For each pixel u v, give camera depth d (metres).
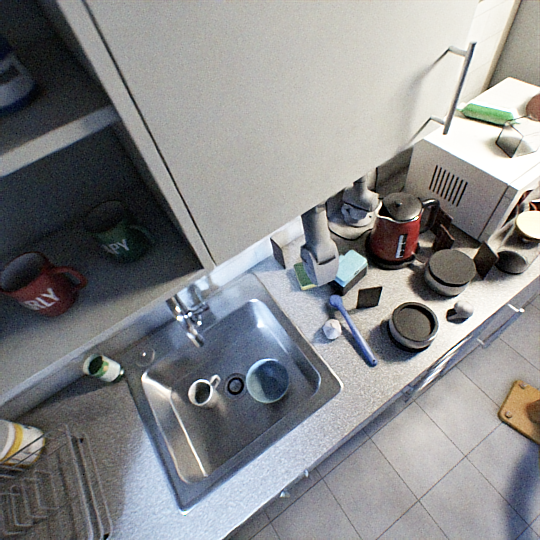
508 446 1.551
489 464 1.525
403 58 0.528
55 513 0.895
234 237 0.578
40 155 0.346
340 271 1.071
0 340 0.572
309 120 0.502
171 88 0.363
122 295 0.584
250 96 0.422
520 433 1.571
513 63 1.246
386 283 1.119
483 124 1.087
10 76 0.358
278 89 0.438
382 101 0.565
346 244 1.236
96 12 0.289
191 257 0.608
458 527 1.422
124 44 0.314
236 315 1.176
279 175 0.542
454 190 1.106
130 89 0.342
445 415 1.662
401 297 1.082
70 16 0.281
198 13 0.332
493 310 1.010
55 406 1.065
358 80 0.505
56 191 0.661
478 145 1.037
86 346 0.548
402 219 0.987
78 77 0.404
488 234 1.086
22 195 0.632
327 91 0.485
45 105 0.375
